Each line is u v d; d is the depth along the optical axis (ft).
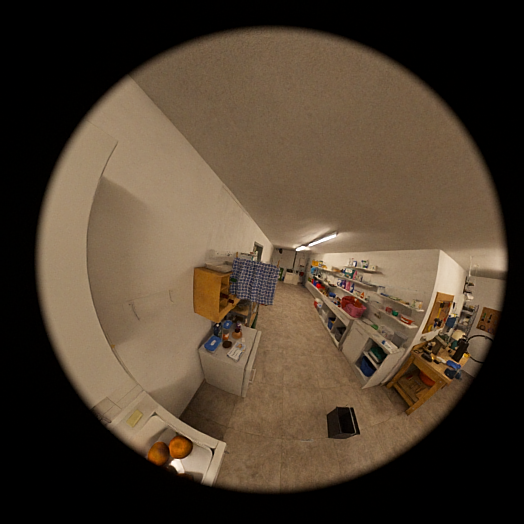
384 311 3.423
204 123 0.651
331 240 6.197
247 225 4.866
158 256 1.147
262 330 6.573
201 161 1.350
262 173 1.812
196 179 1.447
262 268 2.491
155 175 0.731
